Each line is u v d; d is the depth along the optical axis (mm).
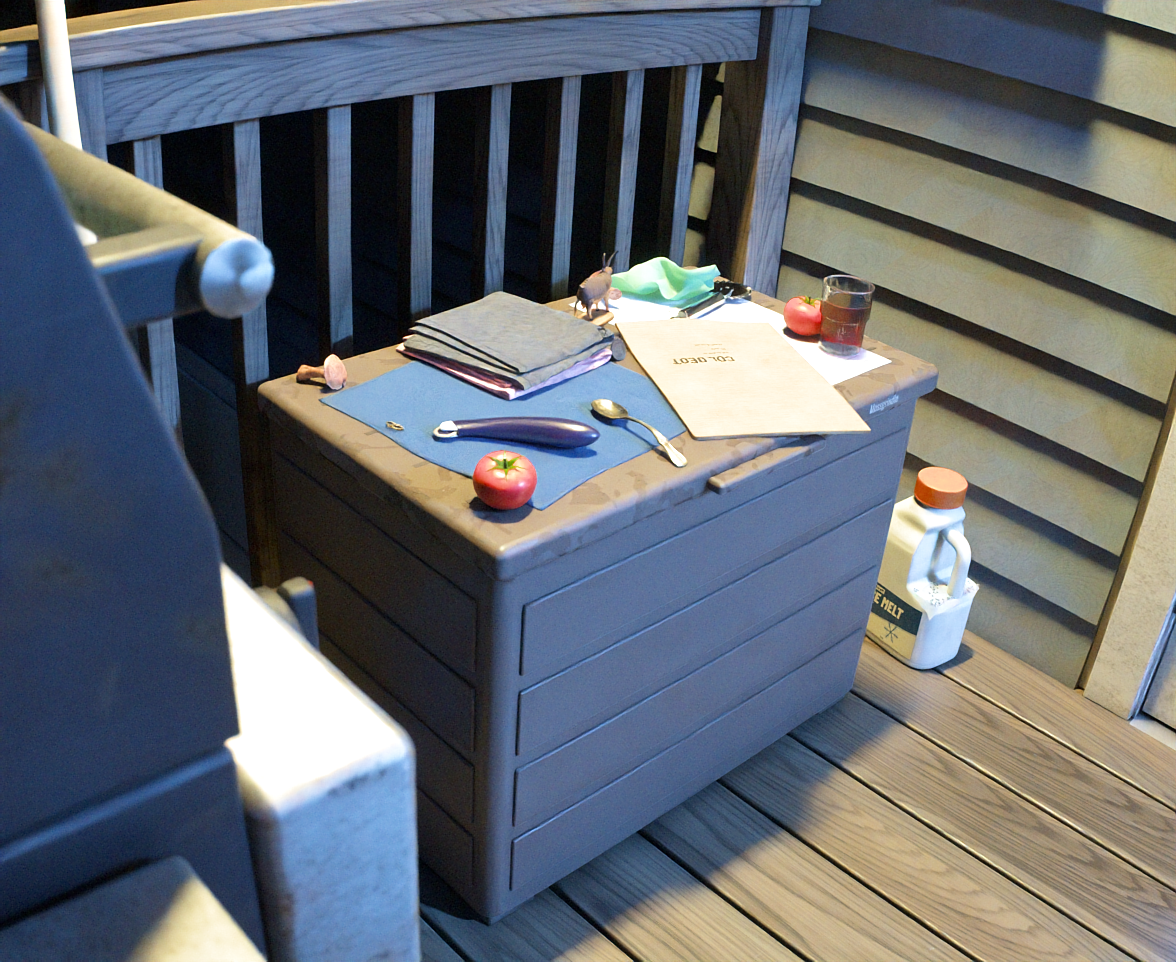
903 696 1767
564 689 1231
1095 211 1545
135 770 301
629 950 1340
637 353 1449
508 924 1363
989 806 1561
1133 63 1422
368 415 1277
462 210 2622
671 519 1241
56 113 1034
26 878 289
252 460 1518
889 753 1654
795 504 1393
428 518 1134
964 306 1753
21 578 256
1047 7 1494
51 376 242
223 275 368
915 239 1789
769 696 1555
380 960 402
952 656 1841
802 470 1381
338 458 1235
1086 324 1608
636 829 1472
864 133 1798
